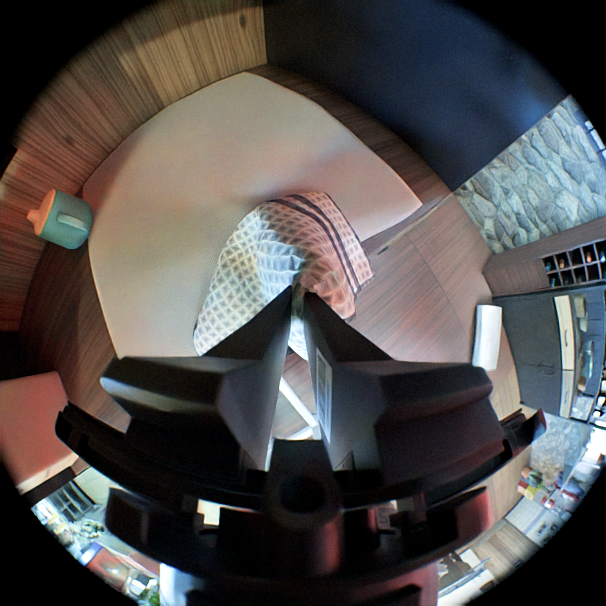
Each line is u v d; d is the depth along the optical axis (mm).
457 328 1109
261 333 61
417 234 1134
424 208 192
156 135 188
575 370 388
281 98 196
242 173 185
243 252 167
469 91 67
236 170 186
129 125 170
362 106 198
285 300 84
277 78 203
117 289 173
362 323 1088
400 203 189
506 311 1016
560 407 520
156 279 176
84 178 175
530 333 827
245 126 191
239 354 51
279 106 195
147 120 192
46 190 101
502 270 936
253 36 122
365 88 163
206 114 192
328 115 195
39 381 104
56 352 161
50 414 98
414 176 195
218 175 185
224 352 51
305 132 192
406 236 1130
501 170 655
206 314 158
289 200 152
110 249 175
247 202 184
